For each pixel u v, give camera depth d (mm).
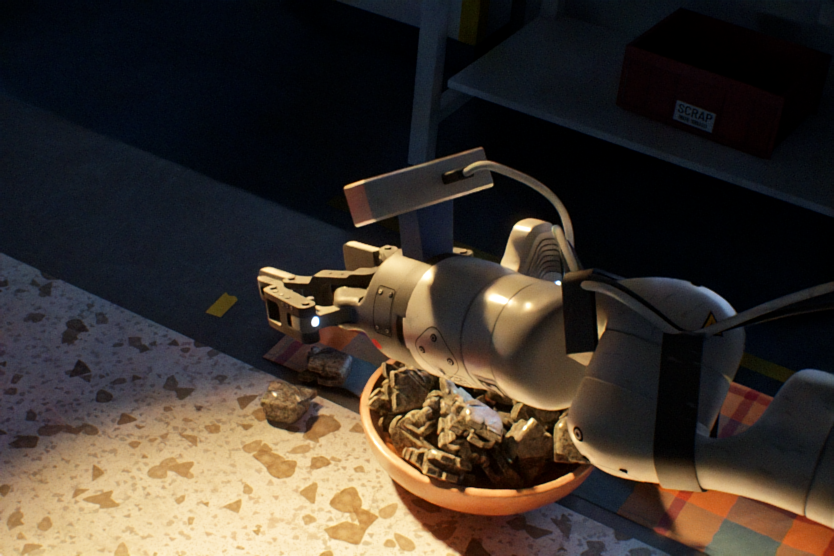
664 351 722
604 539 1389
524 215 3501
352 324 919
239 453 1450
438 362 858
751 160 3418
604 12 4015
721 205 3611
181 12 4303
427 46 3421
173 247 1747
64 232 1756
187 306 1651
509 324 805
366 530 1374
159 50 4085
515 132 3844
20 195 1817
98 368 1544
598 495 1440
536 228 899
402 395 1398
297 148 3686
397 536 1371
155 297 1660
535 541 1379
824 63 3500
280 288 950
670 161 3419
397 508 1402
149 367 1552
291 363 1577
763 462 703
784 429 701
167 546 1338
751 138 3415
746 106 3387
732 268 3377
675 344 721
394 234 3388
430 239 885
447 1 3374
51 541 1332
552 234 903
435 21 3379
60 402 1494
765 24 3789
